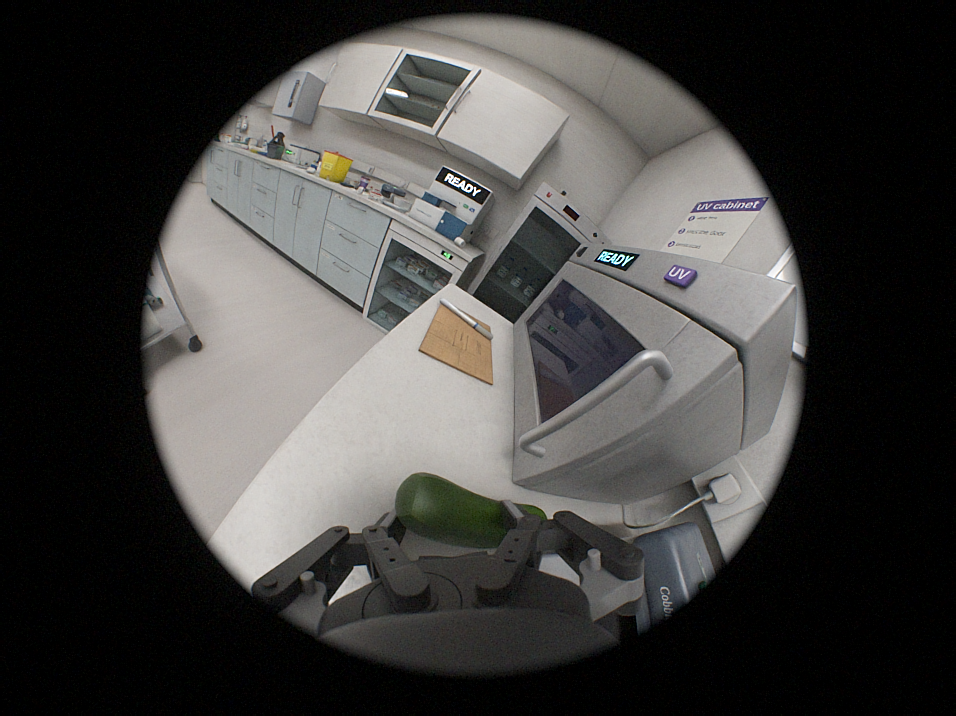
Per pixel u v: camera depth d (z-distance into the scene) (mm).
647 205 638
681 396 76
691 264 96
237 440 391
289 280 1115
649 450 108
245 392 523
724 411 72
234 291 708
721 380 62
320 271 1183
